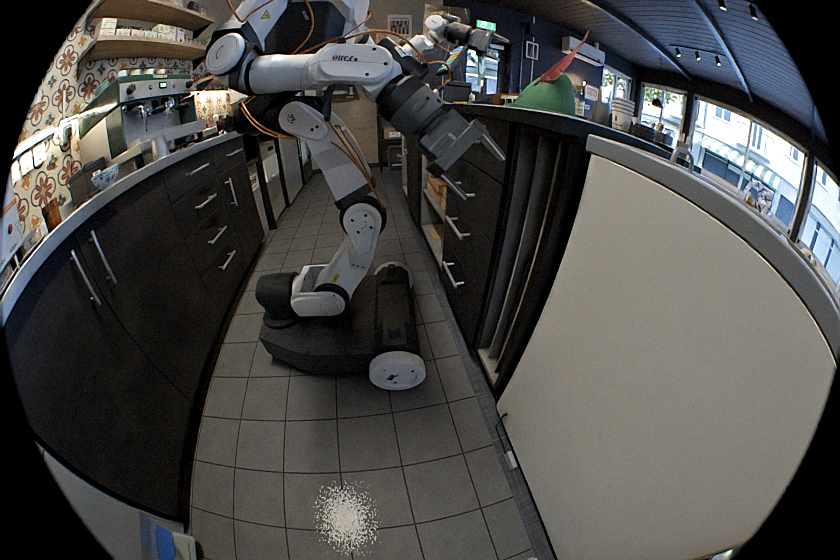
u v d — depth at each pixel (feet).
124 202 1.333
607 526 0.766
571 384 1.396
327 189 9.206
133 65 1.447
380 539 1.514
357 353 2.793
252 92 1.020
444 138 1.213
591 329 1.232
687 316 0.640
